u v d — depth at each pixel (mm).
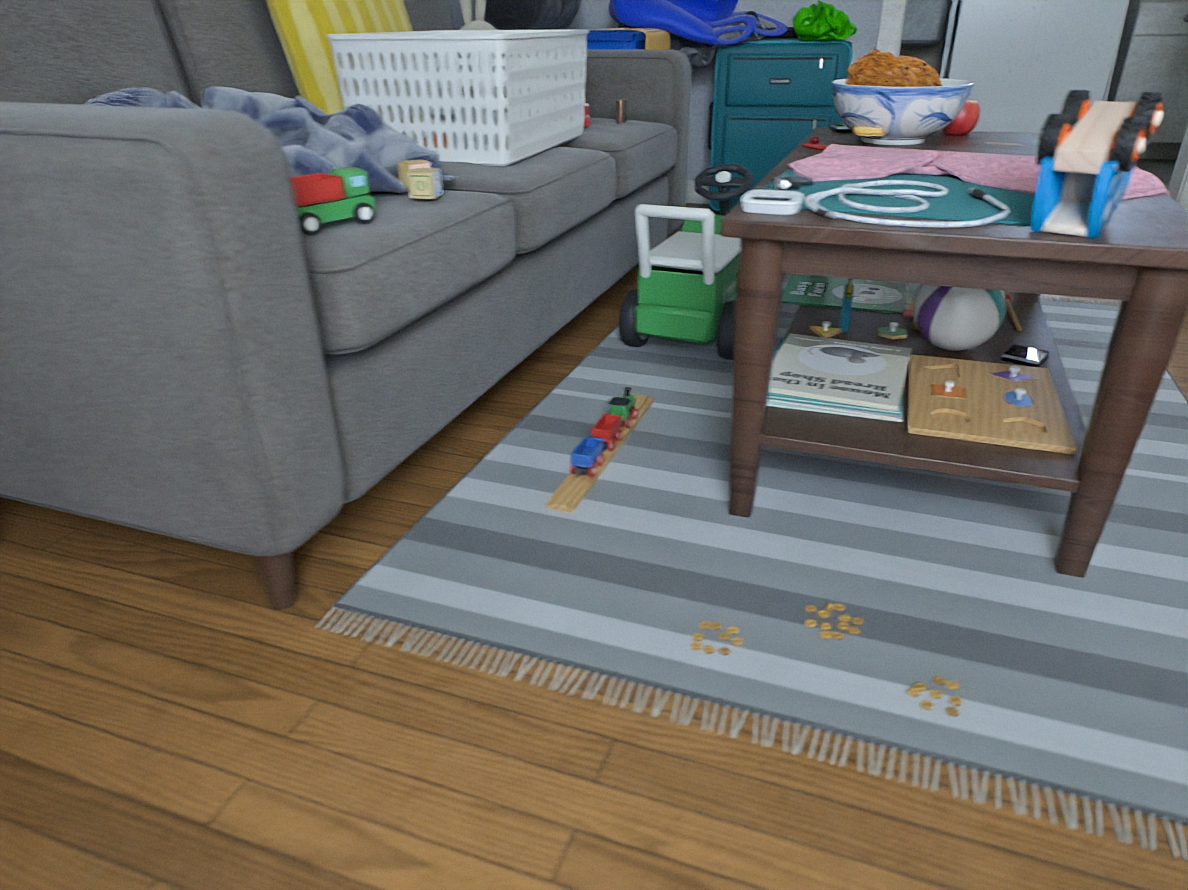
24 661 984
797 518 1233
